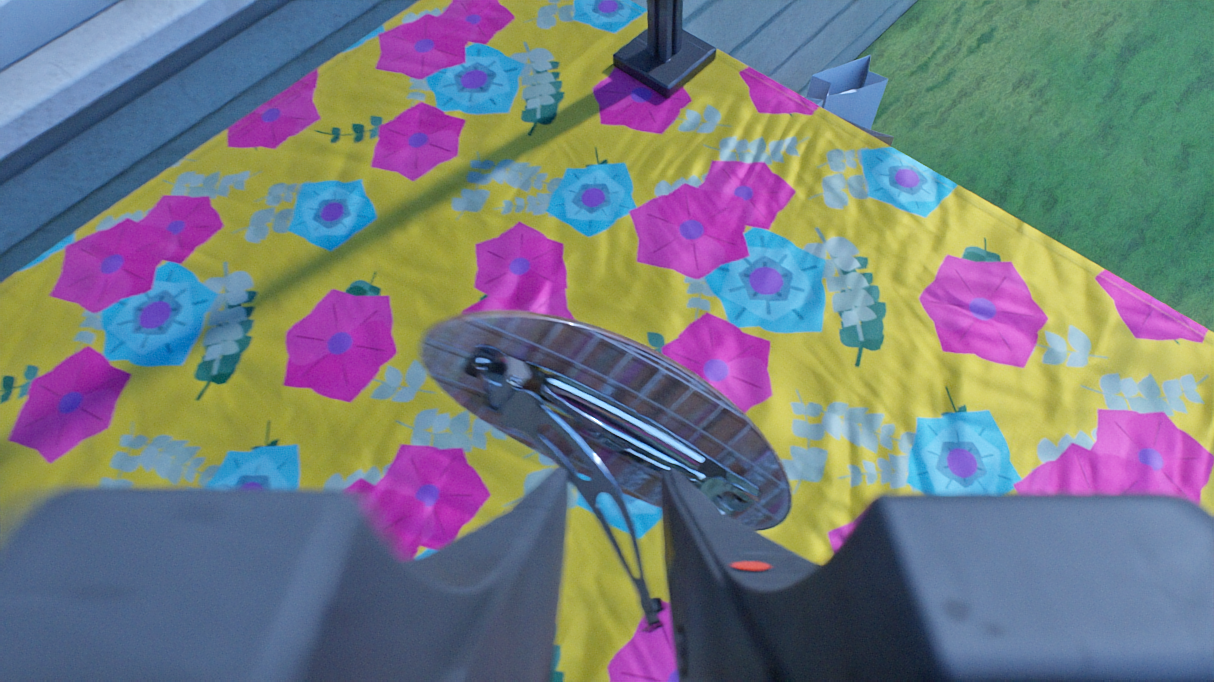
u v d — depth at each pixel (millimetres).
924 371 432
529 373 152
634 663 362
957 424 415
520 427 151
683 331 454
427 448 424
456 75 578
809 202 498
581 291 472
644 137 535
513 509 112
